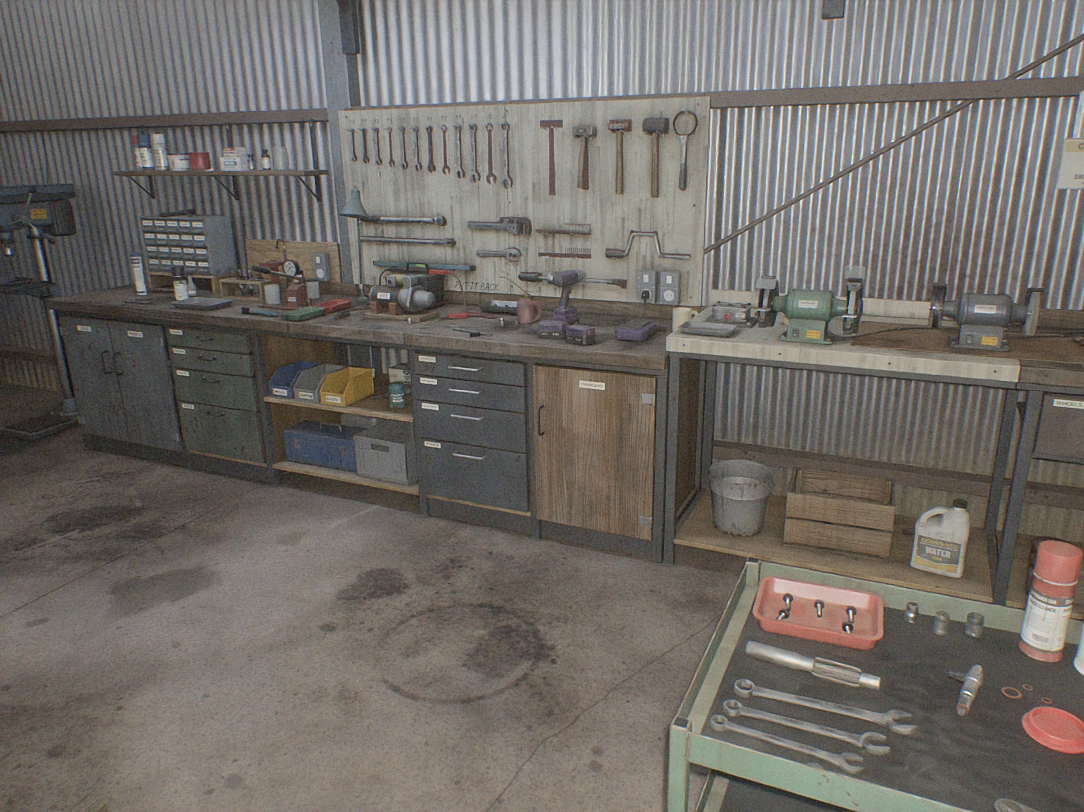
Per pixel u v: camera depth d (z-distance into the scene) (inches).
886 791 41.91
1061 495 130.79
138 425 179.98
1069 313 122.43
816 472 135.73
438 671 108.39
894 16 125.38
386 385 169.53
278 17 171.69
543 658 110.81
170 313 164.36
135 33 188.63
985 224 127.79
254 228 190.19
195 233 182.04
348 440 160.58
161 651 113.66
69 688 106.08
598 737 95.83
